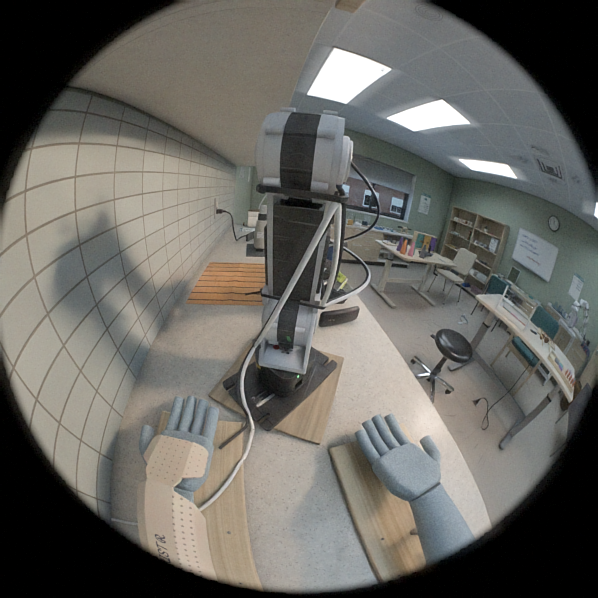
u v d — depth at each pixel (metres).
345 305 0.646
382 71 0.893
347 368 0.406
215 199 0.904
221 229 1.166
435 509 0.062
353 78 1.156
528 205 1.639
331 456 0.221
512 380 1.130
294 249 0.213
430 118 1.469
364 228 3.379
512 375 1.198
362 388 0.357
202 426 0.204
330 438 0.256
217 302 0.565
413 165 3.362
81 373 0.119
